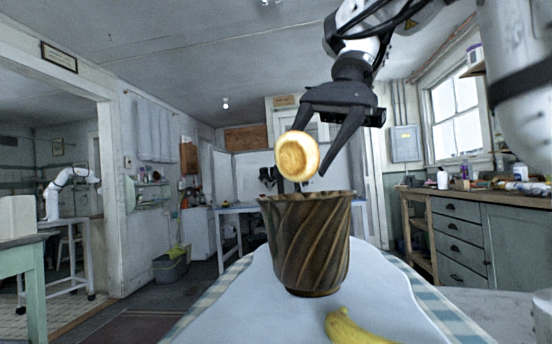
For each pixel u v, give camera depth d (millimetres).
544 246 1070
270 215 360
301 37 2207
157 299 2366
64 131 4095
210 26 1954
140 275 2722
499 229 1321
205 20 1879
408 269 442
